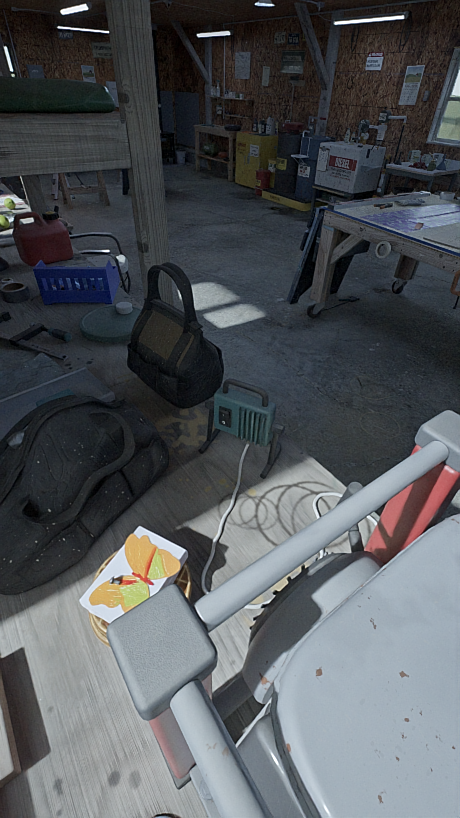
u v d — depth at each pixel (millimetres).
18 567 688
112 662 614
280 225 6101
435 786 244
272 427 866
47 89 965
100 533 757
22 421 845
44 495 724
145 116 949
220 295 4039
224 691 546
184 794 505
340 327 3587
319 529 357
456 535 384
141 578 637
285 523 817
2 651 621
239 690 548
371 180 6150
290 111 7315
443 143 5434
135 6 829
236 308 3819
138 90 912
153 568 651
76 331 1401
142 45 871
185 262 4734
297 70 6892
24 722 555
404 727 266
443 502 500
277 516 829
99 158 941
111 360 1265
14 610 668
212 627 299
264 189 7410
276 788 310
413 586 343
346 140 6193
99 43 8624
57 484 734
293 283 3769
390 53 5593
